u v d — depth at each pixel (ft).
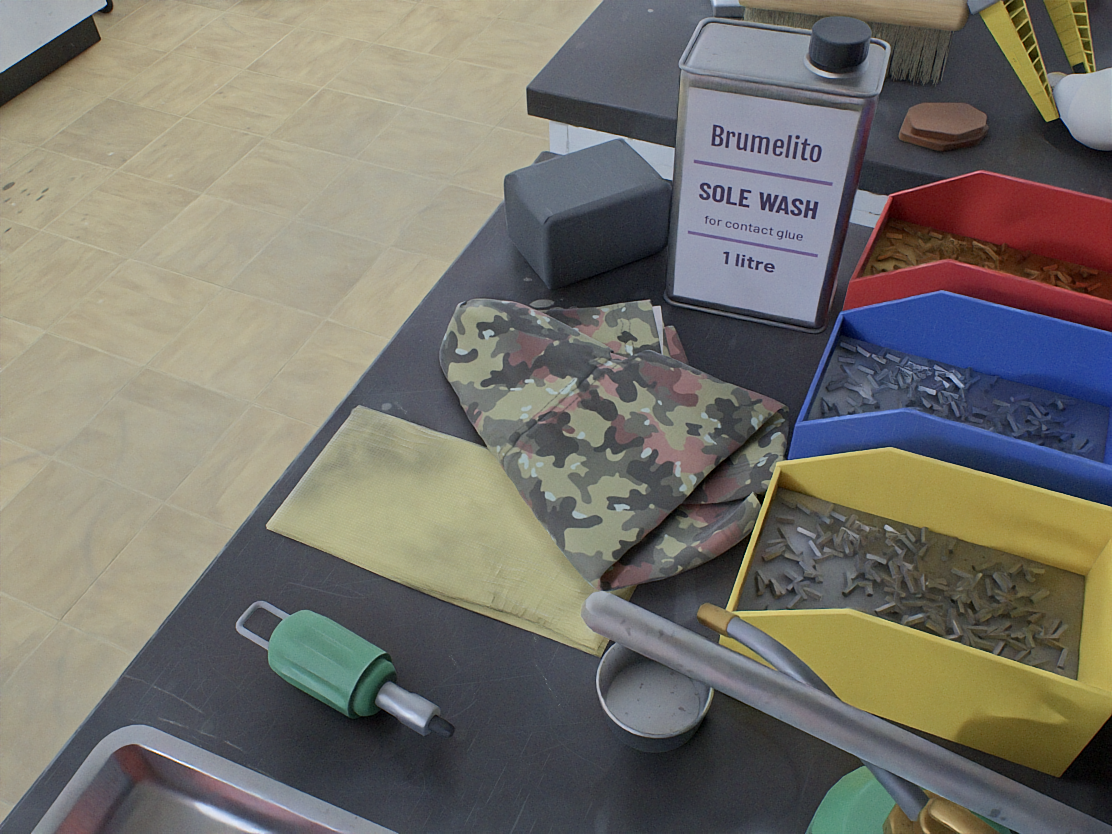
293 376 6.048
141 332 6.347
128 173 7.526
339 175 7.430
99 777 1.432
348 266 6.724
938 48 2.763
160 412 5.875
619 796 1.499
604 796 1.500
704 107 1.850
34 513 5.411
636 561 1.741
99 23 9.129
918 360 1.970
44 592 5.074
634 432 1.874
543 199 2.164
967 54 2.902
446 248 6.822
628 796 1.499
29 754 4.504
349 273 6.675
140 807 1.494
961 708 1.469
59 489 5.516
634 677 1.613
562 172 2.229
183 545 5.242
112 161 7.639
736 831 1.460
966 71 2.840
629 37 3.025
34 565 5.185
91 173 7.539
